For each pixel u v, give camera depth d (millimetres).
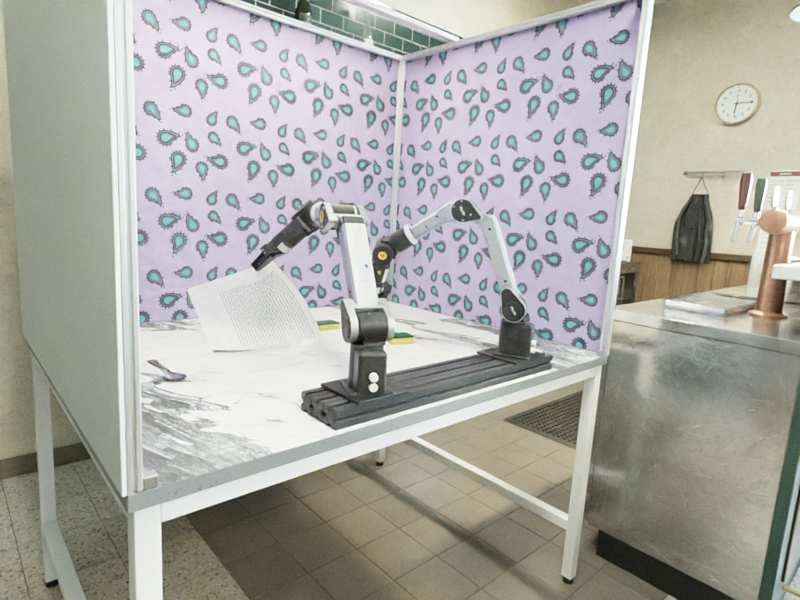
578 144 1611
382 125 2162
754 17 3803
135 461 684
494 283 1890
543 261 1731
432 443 2689
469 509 2095
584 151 1597
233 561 1708
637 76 1450
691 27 4117
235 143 1755
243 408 997
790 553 1506
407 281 2243
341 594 1587
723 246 4047
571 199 1640
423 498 2157
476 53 1885
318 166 1987
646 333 1669
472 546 1858
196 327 1632
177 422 916
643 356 1681
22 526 1823
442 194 2055
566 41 1619
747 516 1488
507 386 1239
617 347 1744
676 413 1616
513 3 3781
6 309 2041
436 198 2081
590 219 1597
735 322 1619
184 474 742
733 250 3998
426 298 2161
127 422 665
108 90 598
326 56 1935
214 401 1024
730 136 3965
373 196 2189
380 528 1933
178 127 1625
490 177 1873
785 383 1401
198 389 1086
